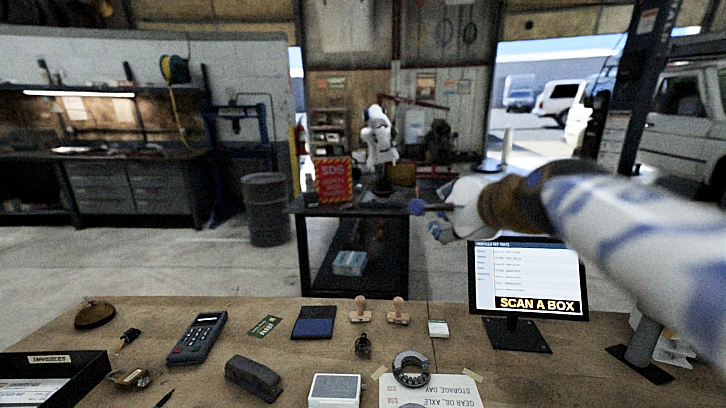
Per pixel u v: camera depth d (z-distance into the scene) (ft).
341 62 25.934
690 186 18.151
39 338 3.121
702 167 13.185
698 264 0.512
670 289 0.534
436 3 24.273
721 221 0.554
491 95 24.868
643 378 2.562
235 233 13.109
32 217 15.426
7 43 14.257
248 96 14.064
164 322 3.222
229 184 15.376
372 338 2.917
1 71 14.639
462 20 24.414
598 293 8.944
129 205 13.390
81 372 2.472
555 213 0.832
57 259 11.469
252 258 11.058
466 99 25.557
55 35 13.986
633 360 2.654
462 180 1.416
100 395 2.508
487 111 22.738
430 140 17.575
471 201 1.315
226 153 13.393
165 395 2.428
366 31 24.191
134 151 13.111
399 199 7.661
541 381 2.504
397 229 11.451
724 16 23.470
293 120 14.488
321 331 2.948
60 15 24.429
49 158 12.923
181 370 2.666
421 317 3.175
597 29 23.358
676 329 0.541
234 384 2.516
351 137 27.155
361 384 2.392
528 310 2.642
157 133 14.784
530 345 2.815
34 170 15.903
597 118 14.451
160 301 3.547
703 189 13.315
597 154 14.631
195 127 14.560
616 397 2.405
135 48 13.872
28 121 15.086
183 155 13.150
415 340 2.888
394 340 2.890
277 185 11.414
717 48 14.744
